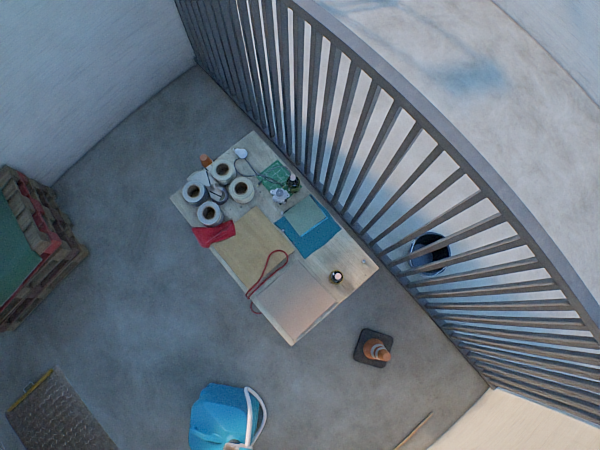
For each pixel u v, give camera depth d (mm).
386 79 1169
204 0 1952
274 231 2190
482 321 1939
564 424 1679
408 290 2788
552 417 1805
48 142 2614
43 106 2295
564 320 1227
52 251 2457
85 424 2597
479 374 2687
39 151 2599
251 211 2213
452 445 2395
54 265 2582
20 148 2395
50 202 2859
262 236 2183
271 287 2143
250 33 1884
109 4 2049
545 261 1076
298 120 2224
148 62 2822
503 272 1394
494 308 1690
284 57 1724
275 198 2179
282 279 2152
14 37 1709
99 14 2056
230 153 2320
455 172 1233
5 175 2309
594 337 1050
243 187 2274
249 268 2144
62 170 3016
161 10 2443
